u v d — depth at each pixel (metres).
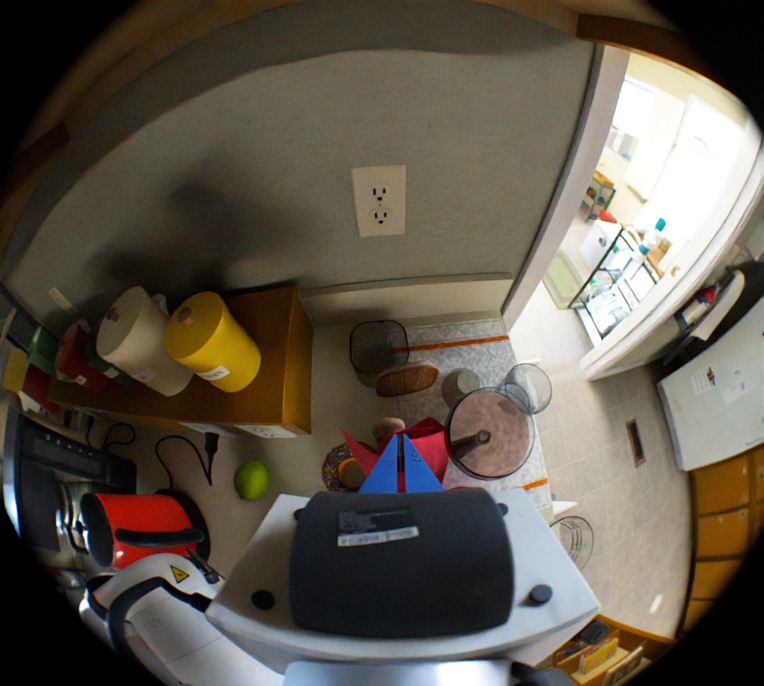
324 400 0.450
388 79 0.184
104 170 0.154
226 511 0.333
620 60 0.093
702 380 0.785
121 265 0.303
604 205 2.080
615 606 0.505
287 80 0.167
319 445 0.408
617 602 0.519
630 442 1.113
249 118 0.194
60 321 0.342
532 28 0.108
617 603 0.514
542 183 0.302
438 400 0.443
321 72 0.168
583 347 1.498
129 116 0.117
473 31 0.128
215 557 0.279
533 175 0.292
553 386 1.370
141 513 0.199
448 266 0.450
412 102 0.210
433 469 0.322
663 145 0.956
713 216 0.343
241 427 0.332
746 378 0.410
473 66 0.168
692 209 1.503
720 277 0.498
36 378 0.260
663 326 0.857
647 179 1.336
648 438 1.100
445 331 0.516
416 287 0.459
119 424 0.388
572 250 2.036
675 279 0.626
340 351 0.502
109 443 0.353
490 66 0.165
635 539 0.754
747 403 0.375
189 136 0.185
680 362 1.361
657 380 1.310
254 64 0.139
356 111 0.215
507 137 0.245
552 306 1.683
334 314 0.500
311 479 0.377
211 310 0.249
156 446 0.376
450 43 0.145
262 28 0.103
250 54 0.127
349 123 0.227
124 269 0.313
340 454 0.372
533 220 0.364
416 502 0.055
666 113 0.710
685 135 0.684
